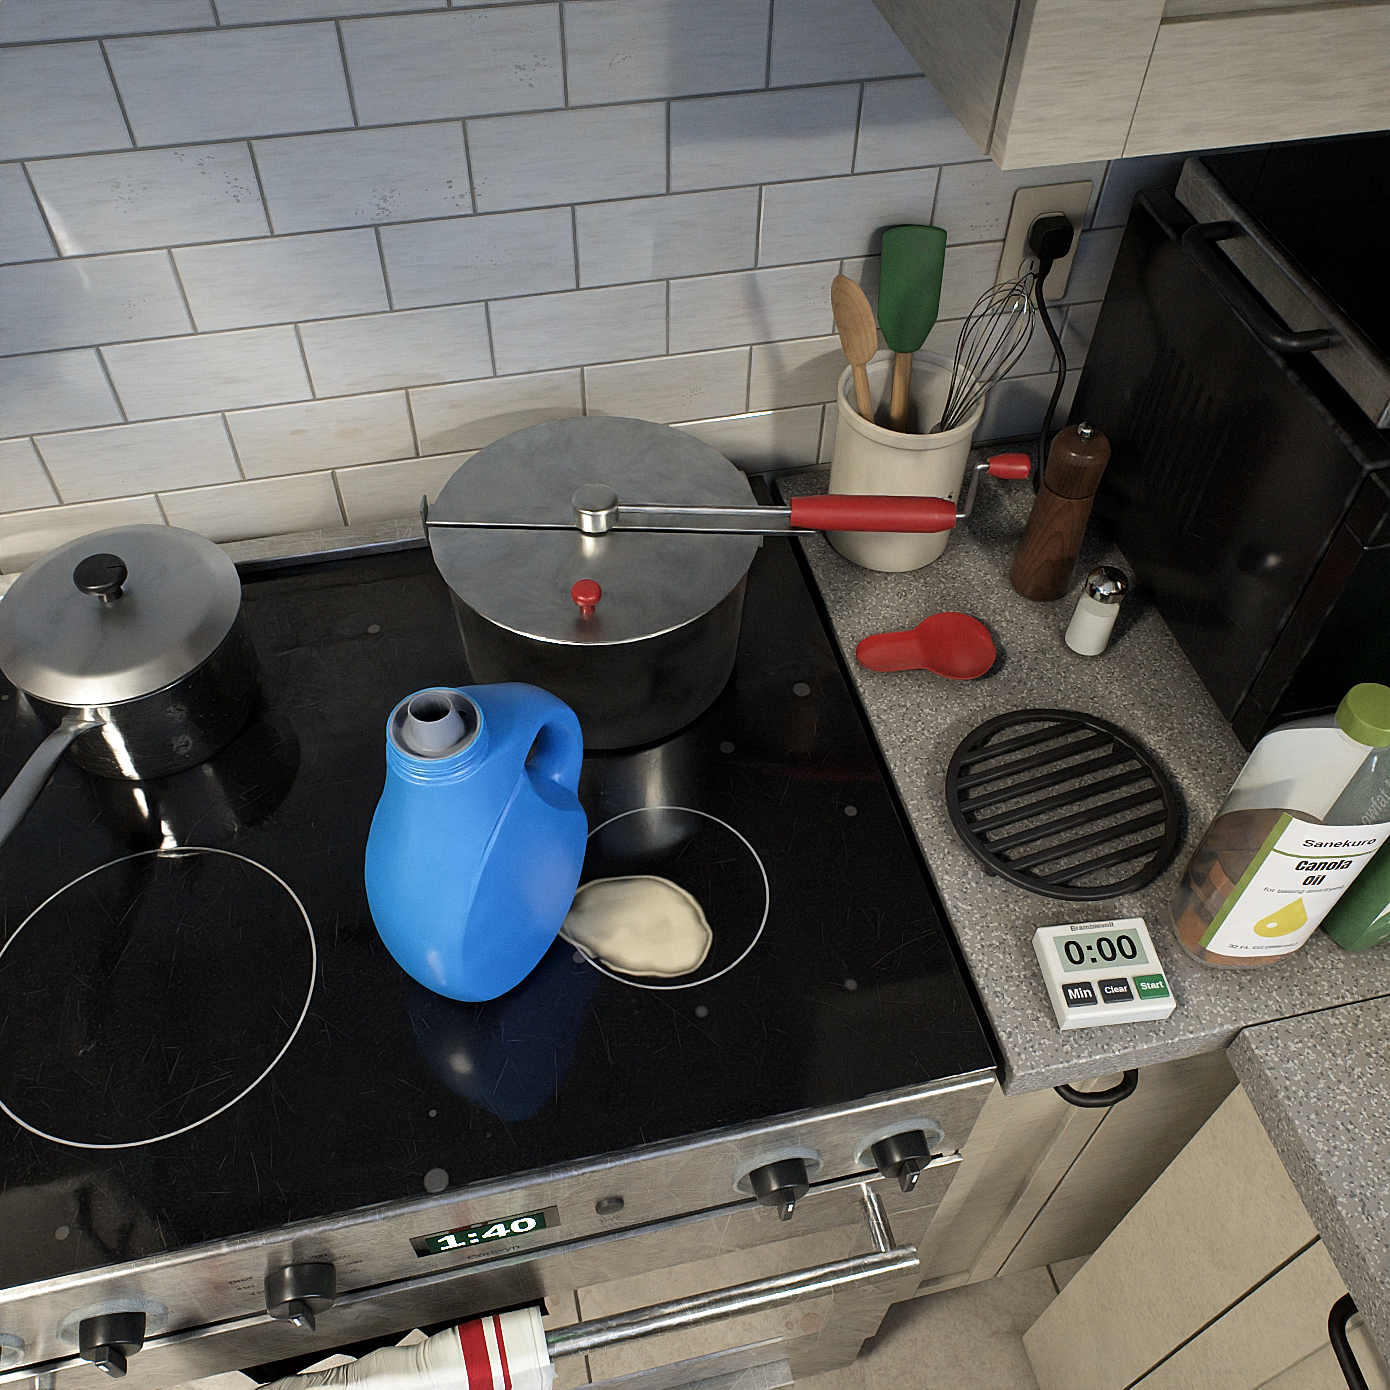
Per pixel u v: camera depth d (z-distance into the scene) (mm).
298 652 1109
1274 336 882
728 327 1131
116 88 873
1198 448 1039
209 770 1029
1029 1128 1138
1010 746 1042
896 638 1128
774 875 977
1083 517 1098
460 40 898
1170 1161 1300
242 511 1164
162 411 1068
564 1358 928
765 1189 893
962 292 1160
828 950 937
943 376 1139
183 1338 898
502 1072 875
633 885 968
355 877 970
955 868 989
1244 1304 1053
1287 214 952
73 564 1005
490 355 1099
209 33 859
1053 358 1246
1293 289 910
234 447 1112
